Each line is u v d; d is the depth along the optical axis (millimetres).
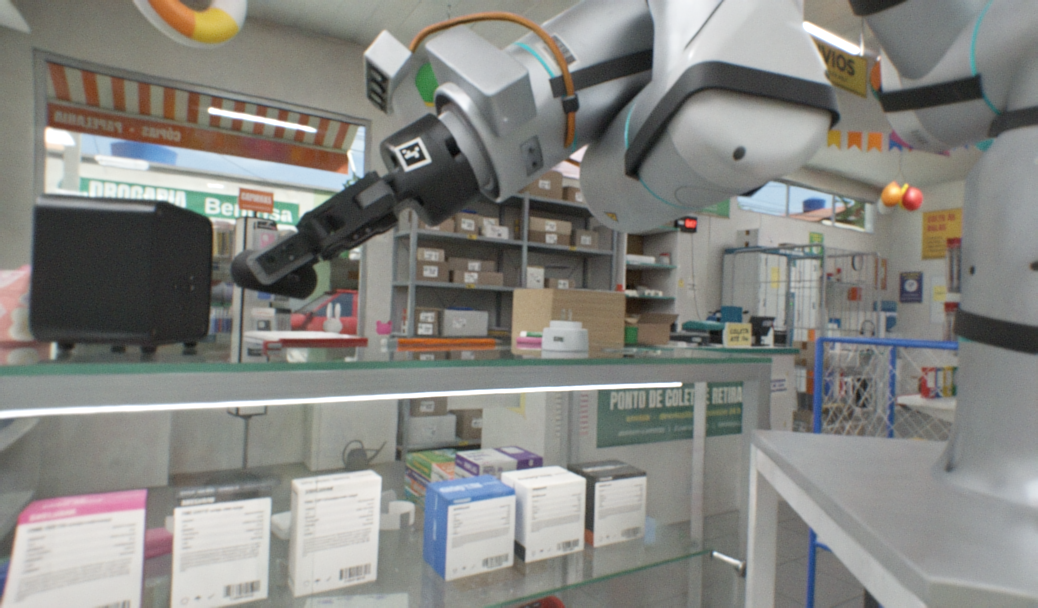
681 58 352
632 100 434
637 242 5594
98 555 550
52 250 452
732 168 338
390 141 427
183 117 4466
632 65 442
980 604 299
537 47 436
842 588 2325
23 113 3255
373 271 4267
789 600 2211
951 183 7353
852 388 6925
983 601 299
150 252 461
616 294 2827
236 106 4475
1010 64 469
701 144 337
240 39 3802
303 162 4989
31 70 3275
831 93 341
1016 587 302
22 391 378
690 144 345
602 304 2782
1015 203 450
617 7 448
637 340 2896
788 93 331
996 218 462
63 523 538
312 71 4039
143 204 464
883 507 416
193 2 3641
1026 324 439
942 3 495
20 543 526
